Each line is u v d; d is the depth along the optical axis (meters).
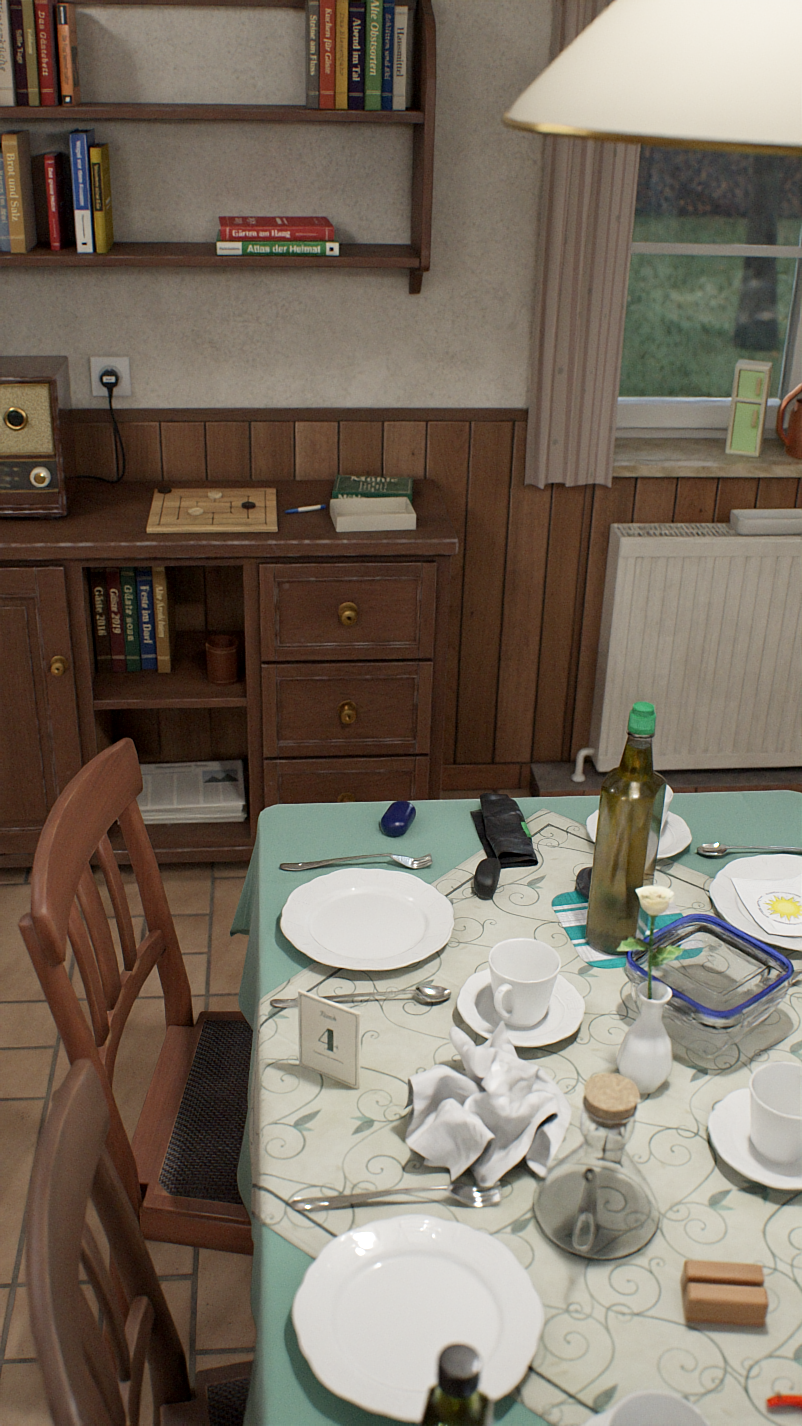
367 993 1.544
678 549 3.086
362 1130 1.367
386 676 2.861
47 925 1.449
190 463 3.024
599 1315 1.173
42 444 2.698
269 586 2.741
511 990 1.470
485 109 2.751
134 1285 1.329
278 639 2.799
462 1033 1.424
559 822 1.908
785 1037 1.509
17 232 2.621
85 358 2.903
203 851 3.026
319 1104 1.399
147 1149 1.730
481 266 2.895
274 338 2.923
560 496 3.143
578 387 2.947
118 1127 1.602
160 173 2.748
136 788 1.796
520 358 2.993
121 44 2.630
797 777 3.427
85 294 2.842
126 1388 1.238
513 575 3.221
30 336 2.870
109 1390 1.136
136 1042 2.592
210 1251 2.151
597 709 3.316
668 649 3.200
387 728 2.922
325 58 2.524
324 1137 1.357
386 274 2.884
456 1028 1.435
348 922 1.674
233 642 2.946
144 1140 1.744
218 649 2.887
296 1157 1.332
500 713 3.387
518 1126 1.334
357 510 2.851
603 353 2.931
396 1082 1.431
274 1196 1.286
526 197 2.838
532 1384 1.110
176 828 3.064
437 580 2.793
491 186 2.821
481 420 3.042
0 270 2.803
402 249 2.781
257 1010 1.591
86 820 1.658
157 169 2.743
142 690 2.901
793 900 1.734
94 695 2.874
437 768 2.995
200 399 2.967
